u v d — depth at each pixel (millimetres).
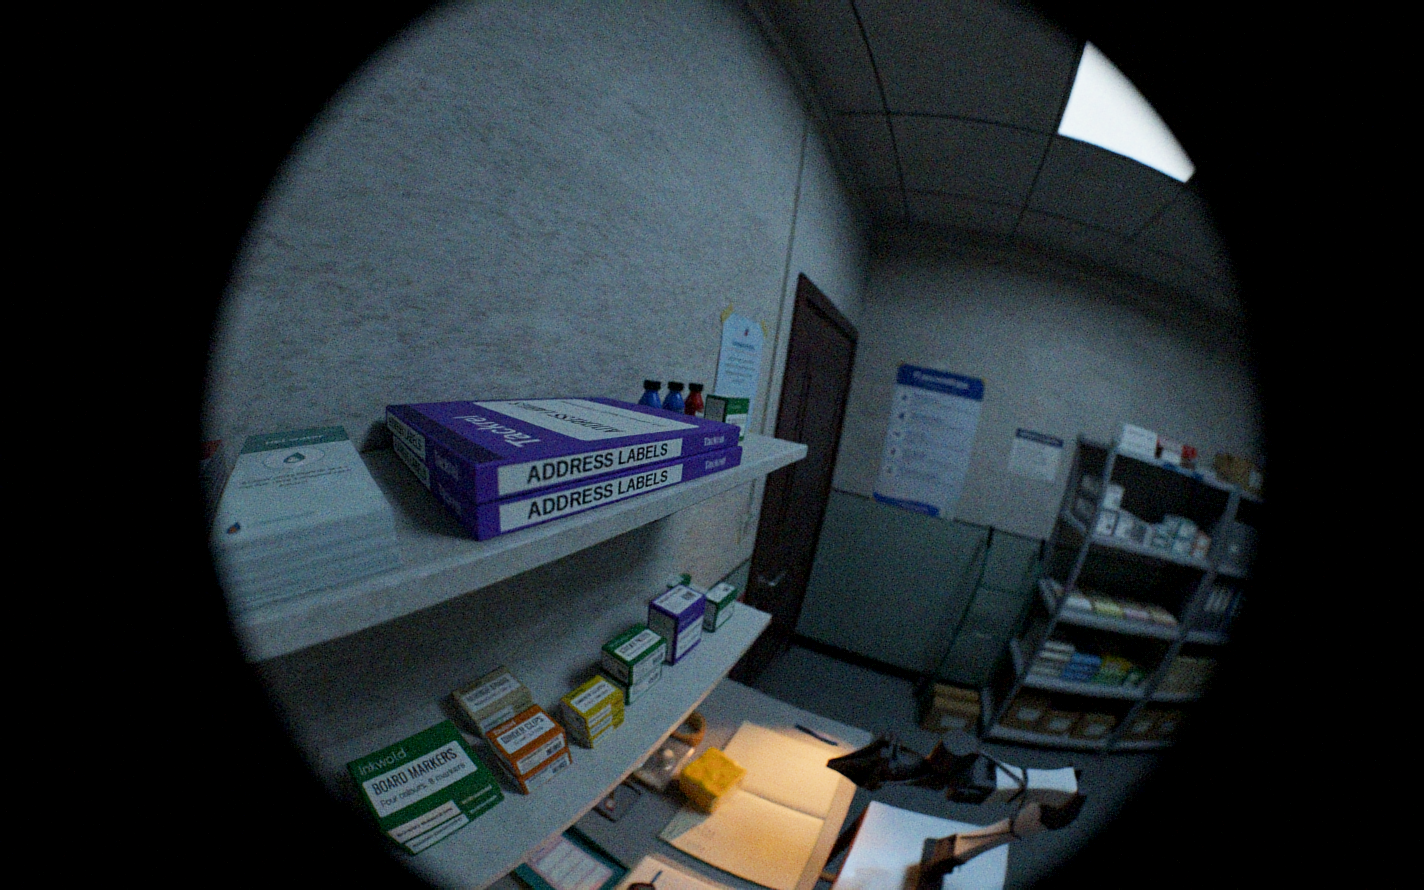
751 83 609
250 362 124
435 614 332
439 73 169
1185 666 822
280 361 153
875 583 2155
